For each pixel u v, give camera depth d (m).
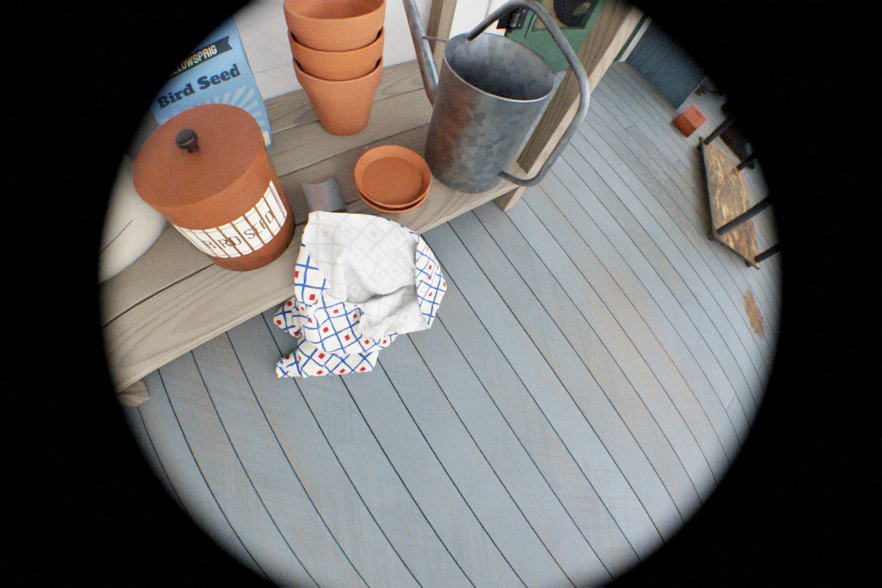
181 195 0.308
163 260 0.470
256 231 0.418
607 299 0.797
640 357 0.754
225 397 0.554
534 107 0.452
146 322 0.430
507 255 0.787
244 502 0.494
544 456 0.625
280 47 0.552
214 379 0.560
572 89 0.488
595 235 0.868
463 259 0.759
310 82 0.485
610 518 0.597
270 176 0.400
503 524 0.563
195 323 0.447
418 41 0.556
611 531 0.587
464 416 0.627
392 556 0.509
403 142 0.652
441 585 0.502
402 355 0.648
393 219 0.579
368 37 0.445
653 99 1.252
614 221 0.904
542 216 0.855
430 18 0.670
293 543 0.486
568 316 0.756
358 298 0.625
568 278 0.796
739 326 0.867
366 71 0.500
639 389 0.721
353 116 0.579
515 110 0.443
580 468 0.628
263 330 0.613
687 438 0.697
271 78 0.604
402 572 0.501
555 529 0.574
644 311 0.807
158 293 0.450
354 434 0.577
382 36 0.468
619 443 0.663
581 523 0.585
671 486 0.644
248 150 0.344
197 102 0.414
